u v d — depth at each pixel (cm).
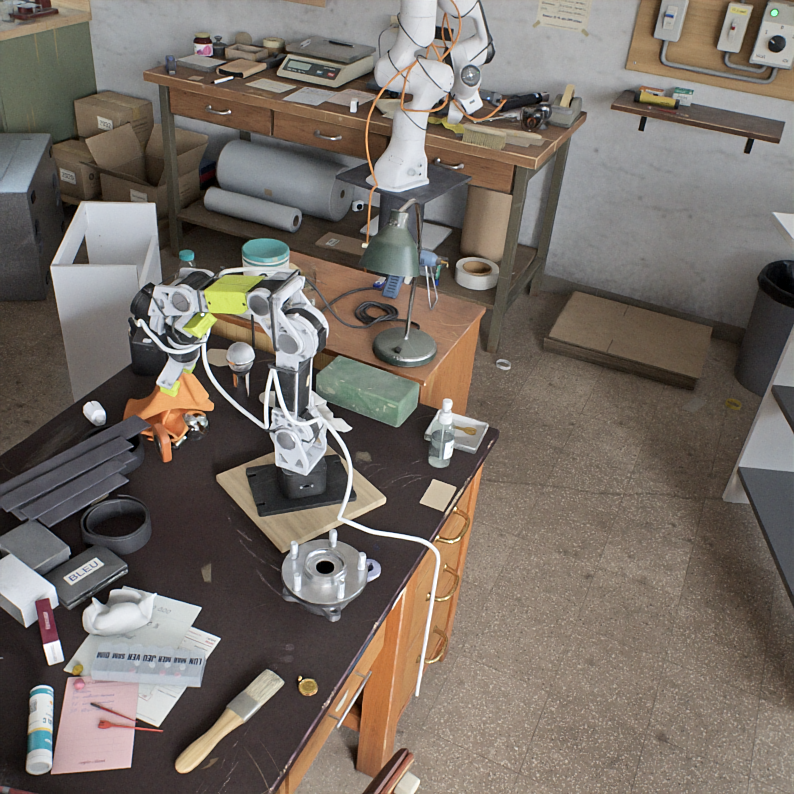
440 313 208.9
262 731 114.4
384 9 357.5
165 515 146.9
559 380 331.0
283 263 205.7
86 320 260.2
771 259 340.8
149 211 291.3
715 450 301.1
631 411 317.2
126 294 256.5
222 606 131.5
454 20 347.1
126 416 165.4
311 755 138.1
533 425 305.2
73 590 129.4
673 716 209.0
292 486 147.5
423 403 190.7
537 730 203.1
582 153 352.4
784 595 245.5
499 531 258.8
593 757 198.2
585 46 330.1
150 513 147.1
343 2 363.7
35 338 327.5
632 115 335.8
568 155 355.5
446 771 192.7
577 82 338.5
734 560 255.9
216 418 170.6
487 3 337.9
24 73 400.0
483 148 295.0
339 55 341.2
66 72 423.4
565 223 371.6
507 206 349.0
